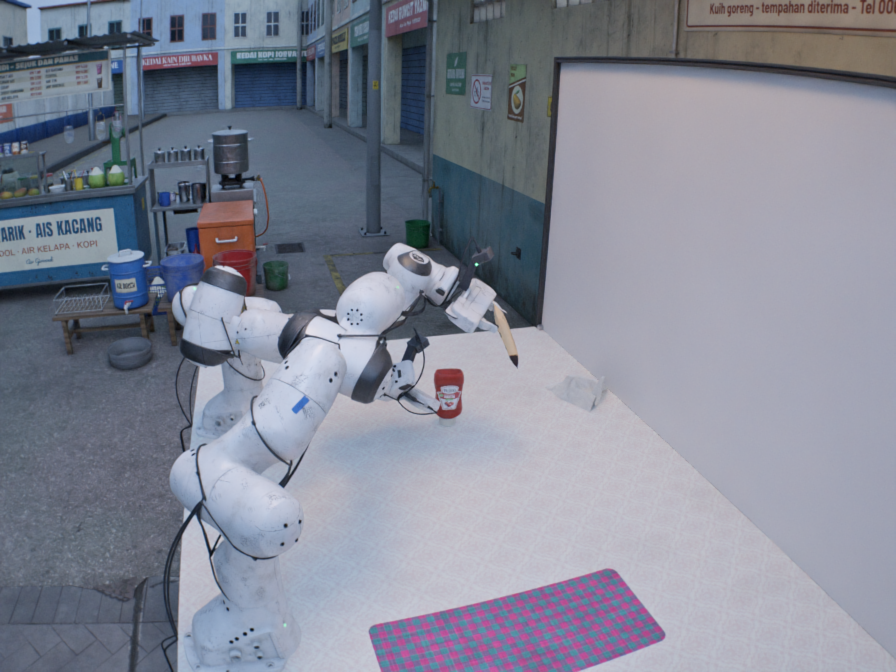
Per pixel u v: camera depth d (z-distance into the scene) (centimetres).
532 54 407.3
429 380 203.2
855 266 104.4
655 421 175.9
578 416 184.2
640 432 175.9
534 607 113.7
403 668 98.9
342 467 156.3
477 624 109.4
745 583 117.1
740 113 130.6
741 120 130.6
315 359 97.9
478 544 131.2
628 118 175.4
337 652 101.4
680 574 121.3
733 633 104.3
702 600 113.6
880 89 92.3
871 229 99.6
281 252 607.8
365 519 137.7
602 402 192.5
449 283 145.9
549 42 381.9
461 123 559.0
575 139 207.3
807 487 118.8
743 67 124.5
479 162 524.4
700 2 241.6
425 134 648.3
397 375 153.8
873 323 101.0
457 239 599.0
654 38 278.6
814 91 108.1
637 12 287.9
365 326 111.8
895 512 95.3
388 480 152.1
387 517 138.7
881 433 99.5
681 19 256.7
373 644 103.7
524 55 419.4
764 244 128.8
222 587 92.9
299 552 125.8
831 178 107.7
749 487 137.5
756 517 134.8
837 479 110.5
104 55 407.0
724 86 134.2
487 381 203.9
